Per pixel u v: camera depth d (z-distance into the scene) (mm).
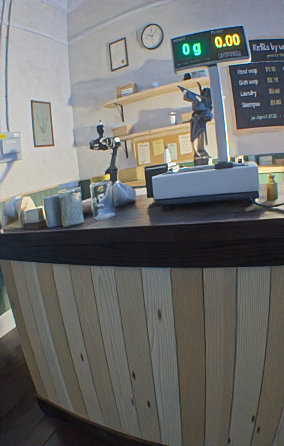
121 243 764
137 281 783
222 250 643
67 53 3024
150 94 2599
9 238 967
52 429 1104
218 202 845
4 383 1423
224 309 683
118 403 942
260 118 2284
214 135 2528
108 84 2895
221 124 726
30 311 1058
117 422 977
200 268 692
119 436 975
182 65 721
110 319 859
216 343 712
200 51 689
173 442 873
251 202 748
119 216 888
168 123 2702
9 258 1027
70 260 864
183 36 698
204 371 749
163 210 863
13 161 2275
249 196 731
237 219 600
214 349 719
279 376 645
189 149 2654
